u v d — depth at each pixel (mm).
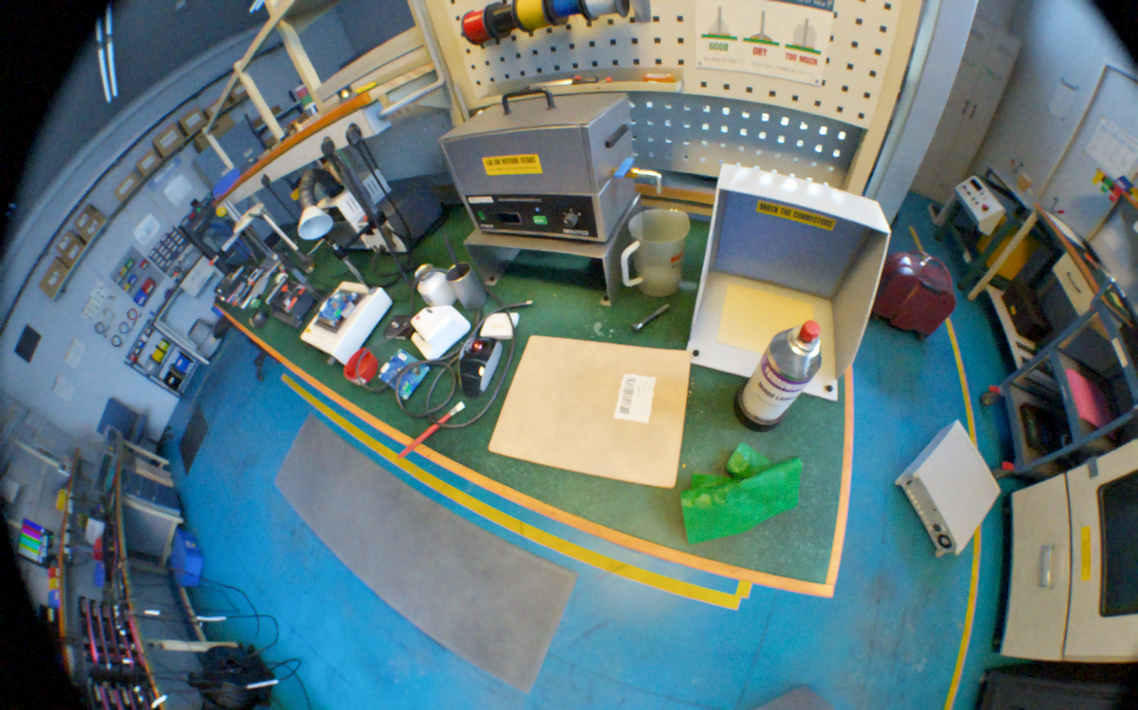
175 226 1522
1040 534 474
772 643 796
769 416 399
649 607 932
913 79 248
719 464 419
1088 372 476
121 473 758
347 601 980
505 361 551
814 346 290
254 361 1812
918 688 529
